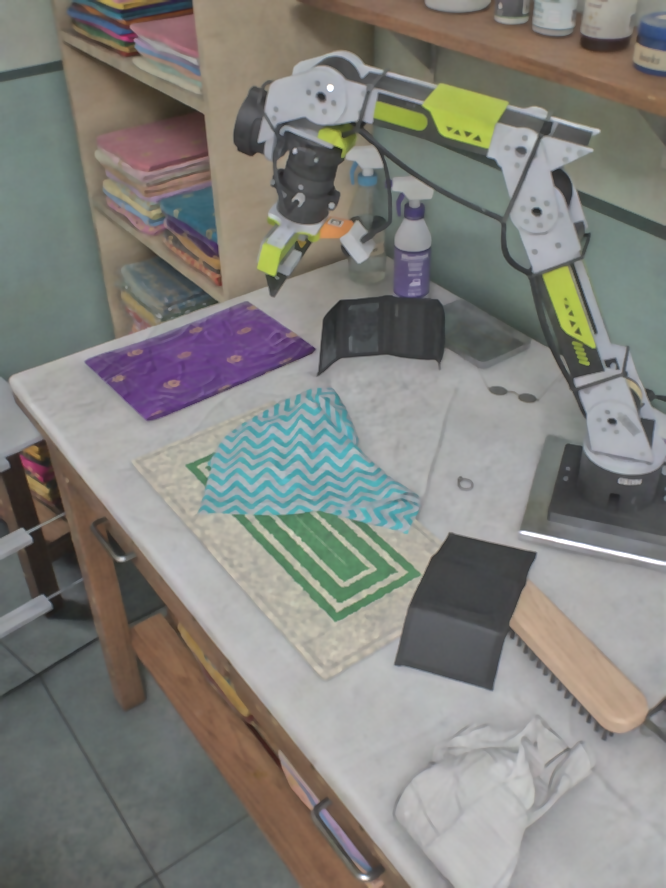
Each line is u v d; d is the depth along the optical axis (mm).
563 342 1002
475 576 977
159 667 1752
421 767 864
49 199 1982
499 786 735
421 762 868
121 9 1577
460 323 1496
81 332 2191
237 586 1051
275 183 965
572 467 1163
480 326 1493
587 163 1262
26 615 1835
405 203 1623
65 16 1776
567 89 1242
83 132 1910
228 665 1012
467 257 1541
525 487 1178
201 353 1432
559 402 1325
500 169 1401
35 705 1912
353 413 1312
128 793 1749
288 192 1008
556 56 1023
